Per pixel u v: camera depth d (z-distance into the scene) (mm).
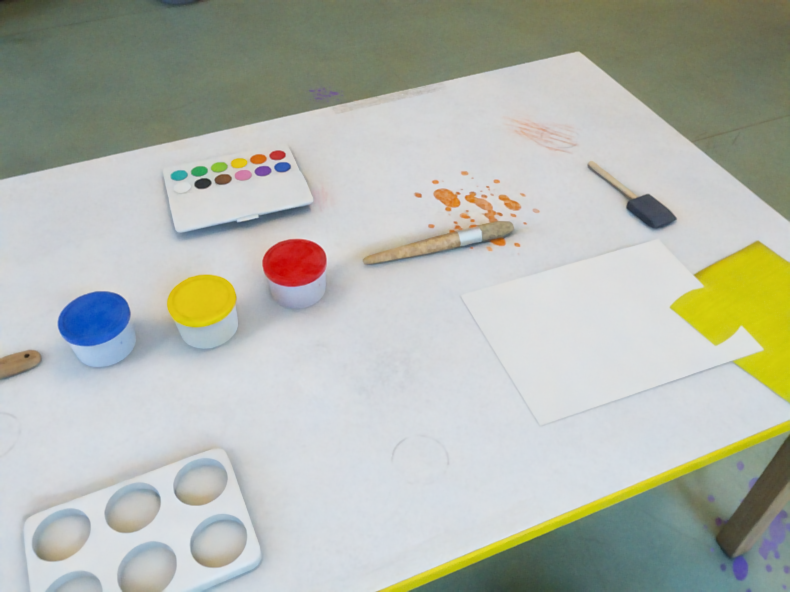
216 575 657
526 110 1221
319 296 910
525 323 886
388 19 2687
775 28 2624
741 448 781
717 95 2308
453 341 869
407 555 685
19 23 2678
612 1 2784
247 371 838
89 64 2464
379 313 901
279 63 2463
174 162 1123
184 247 987
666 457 757
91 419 793
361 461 755
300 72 2420
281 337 874
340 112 1220
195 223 991
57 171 1108
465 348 861
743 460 1391
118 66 2453
